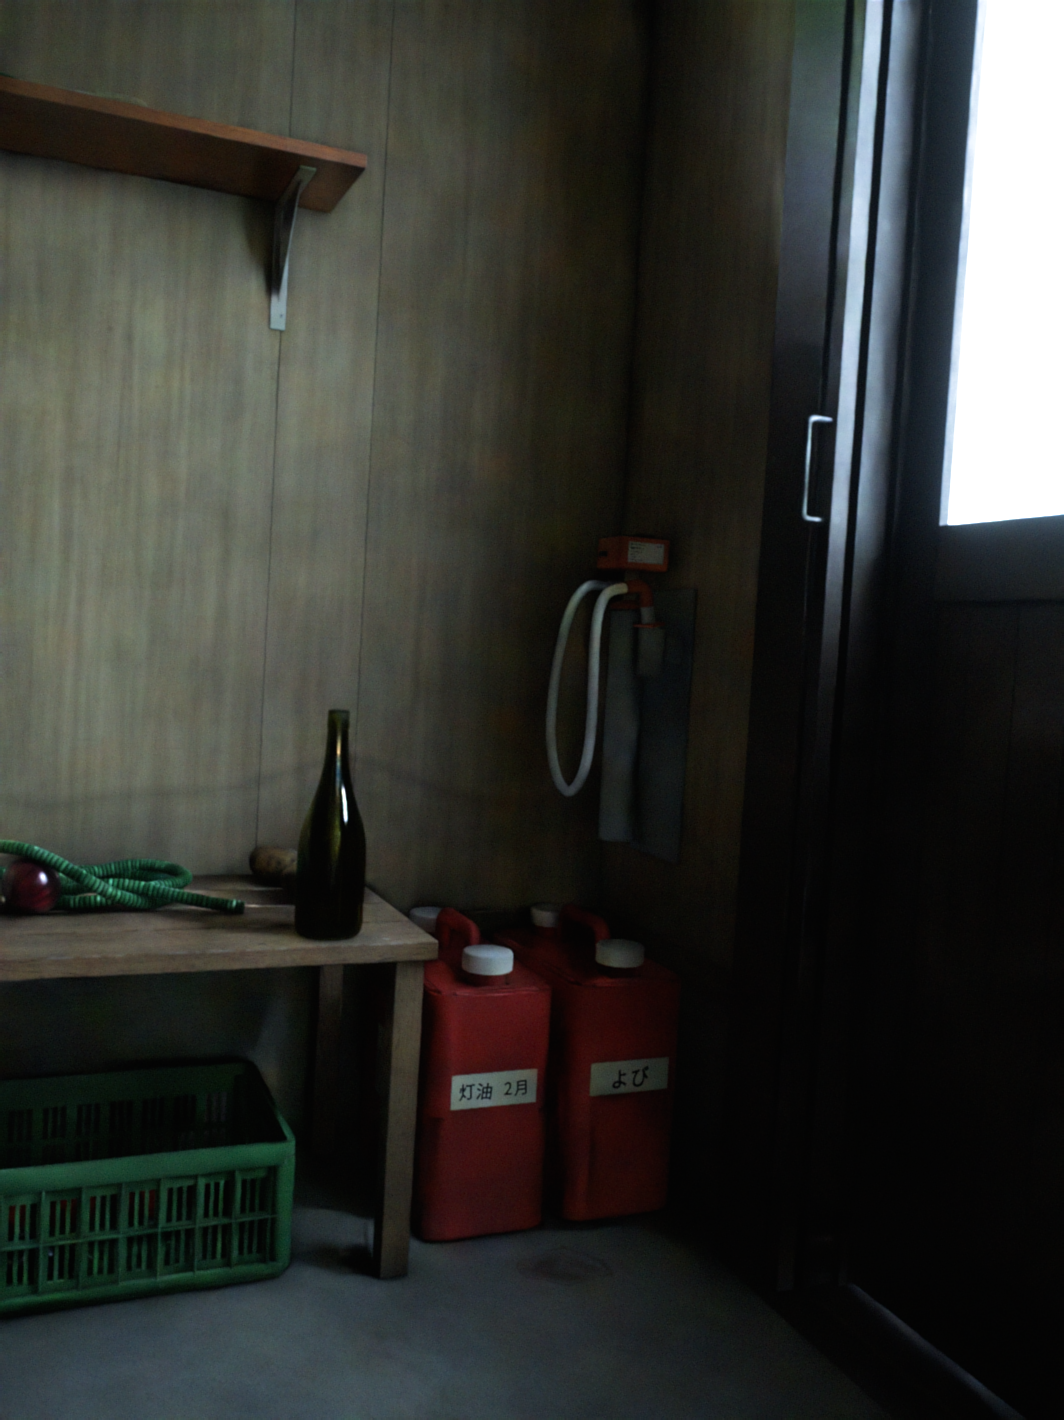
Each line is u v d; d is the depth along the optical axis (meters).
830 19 1.549
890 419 1.557
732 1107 1.669
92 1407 1.279
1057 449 1.354
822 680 1.539
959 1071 1.454
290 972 1.958
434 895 2.044
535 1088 1.708
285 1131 1.577
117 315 1.791
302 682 1.934
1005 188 1.439
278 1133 1.604
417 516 1.988
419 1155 1.684
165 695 1.854
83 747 1.813
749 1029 1.638
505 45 1.992
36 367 1.754
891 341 1.550
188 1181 1.503
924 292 1.540
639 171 2.100
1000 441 1.433
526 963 1.892
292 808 1.941
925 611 1.519
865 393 1.540
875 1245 1.564
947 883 1.479
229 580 1.879
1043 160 1.387
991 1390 1.377
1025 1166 1.353
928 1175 1.495
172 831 1.871
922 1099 1.506
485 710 2.057
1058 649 1.335
